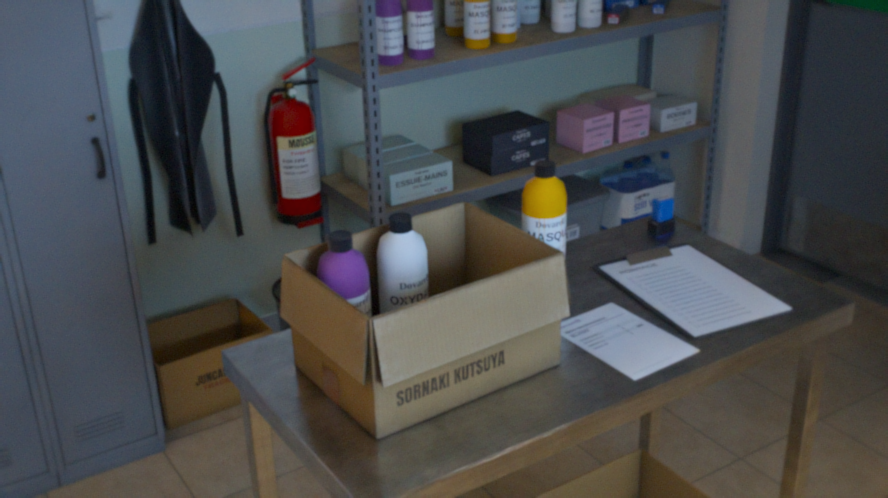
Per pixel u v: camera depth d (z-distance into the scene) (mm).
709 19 3634
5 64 2372
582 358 1698
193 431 3059
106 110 2535
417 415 1536
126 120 3049
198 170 3143
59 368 2700
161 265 3271
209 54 2958
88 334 2712
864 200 3674
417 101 3584
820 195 3832
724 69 3840
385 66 3070
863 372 3255
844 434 2962
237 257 3410
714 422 3032
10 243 2519
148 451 2946
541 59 3818
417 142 3643
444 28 3487
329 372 1581
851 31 3548
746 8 3681
